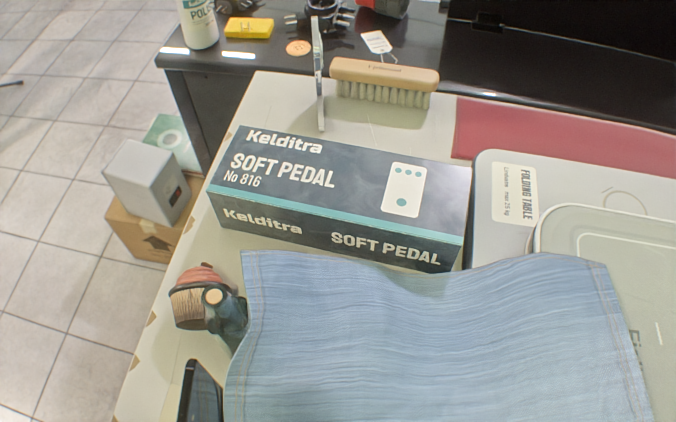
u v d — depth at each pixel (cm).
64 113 203.9
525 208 51.7
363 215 47.5
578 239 44.0
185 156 146.5
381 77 63.3
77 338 142.5
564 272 41.6
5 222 169.1
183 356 46.8
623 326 38.4
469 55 75.8
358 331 40.6
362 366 38.8
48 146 192.1
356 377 38.3
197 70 77.4
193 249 54.1
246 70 75.6
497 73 73.2
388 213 47.6
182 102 86.7
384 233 47.3
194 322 44.8
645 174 54.4
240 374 39.1
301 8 84.2
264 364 39.9
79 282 154.3
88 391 132.6
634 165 60.2
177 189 131.9
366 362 39.0
